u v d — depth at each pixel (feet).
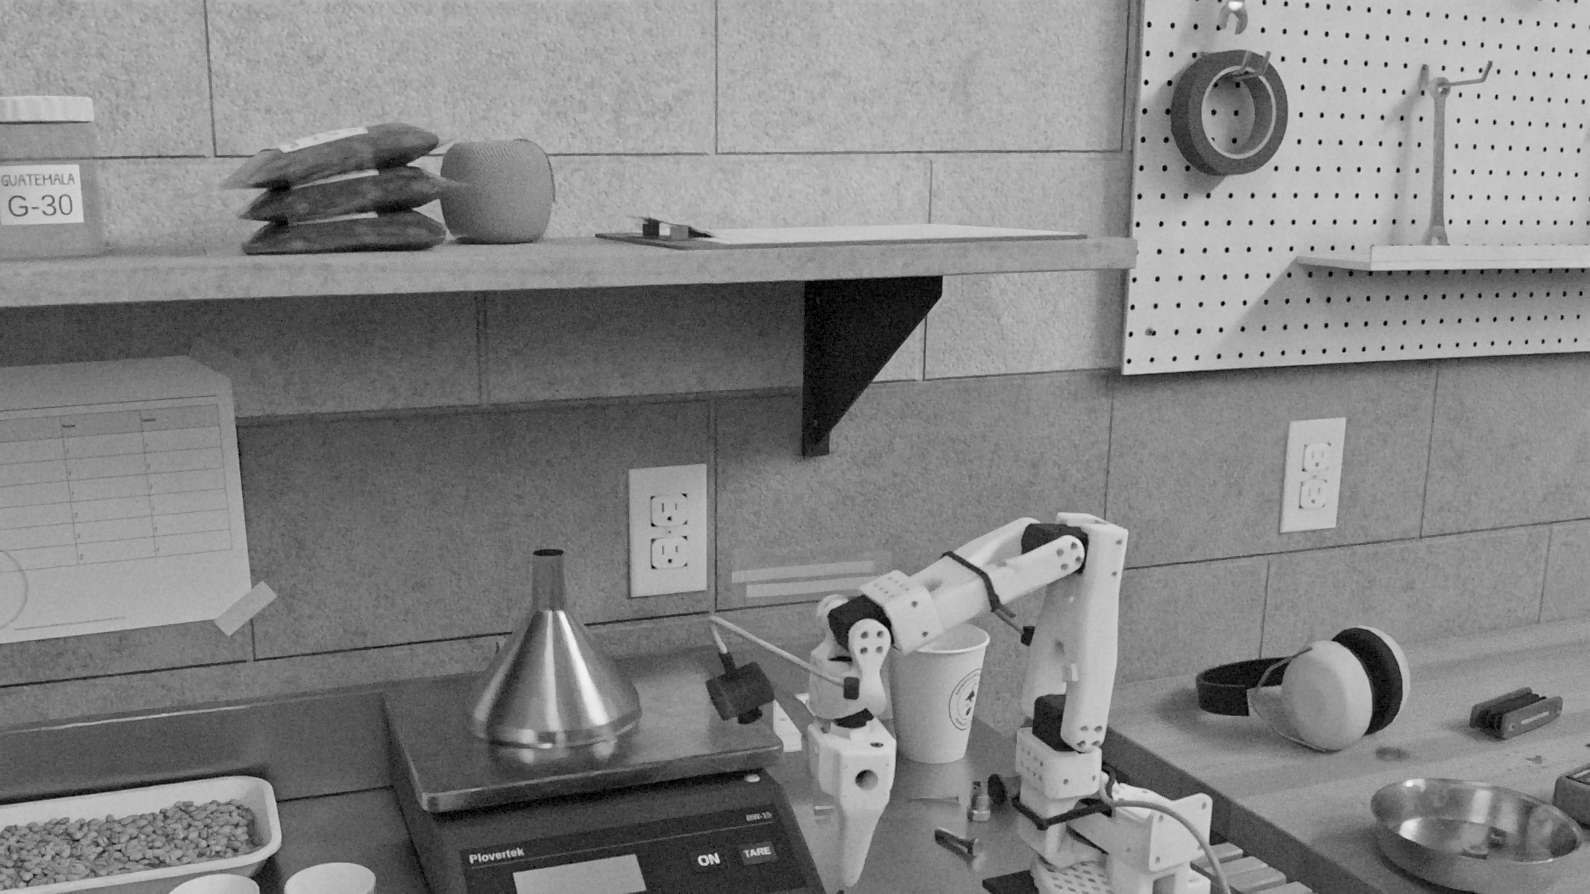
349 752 4.013
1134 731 4.423
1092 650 2.941
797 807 3.916
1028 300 4.428
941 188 4.257
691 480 4.206
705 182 4.036
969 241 3.415
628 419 4.121
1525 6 4.668
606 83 3.892
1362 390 4.896
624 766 3.379
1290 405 4.815
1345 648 4.199
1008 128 4.280
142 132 3.573
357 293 2.970
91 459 3.699
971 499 4.522
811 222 4.158
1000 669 4.696
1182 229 4.443
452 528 4.035
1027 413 4.515
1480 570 5.251
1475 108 4.691
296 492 3.882
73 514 3.714
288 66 3.642
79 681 3.820
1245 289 4.562
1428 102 4.626
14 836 3.638
